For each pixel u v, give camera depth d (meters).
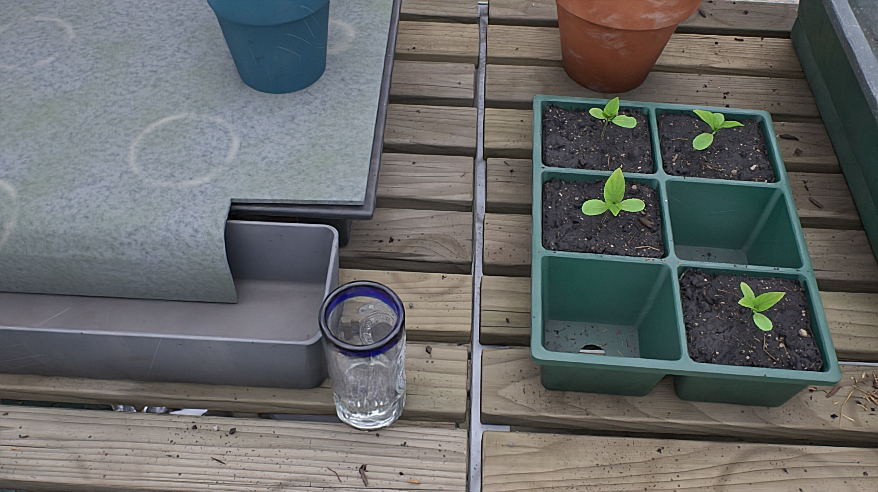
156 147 0.533
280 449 0.475
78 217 0.494
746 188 0.544
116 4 0.636
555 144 0.570
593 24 0.624
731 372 0.448
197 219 0.494
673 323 0.475
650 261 0.498
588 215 0.531
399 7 0.655
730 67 0.717
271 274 0.540
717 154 0.570
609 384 0.486
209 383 0.496
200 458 0.470
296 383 0.490
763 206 0.553
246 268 0.537
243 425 0.484
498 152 0.648
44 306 0.532
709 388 0.480
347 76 0.584
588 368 0.469
